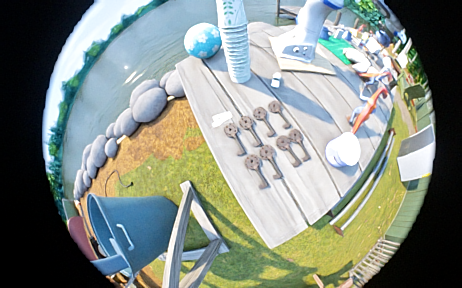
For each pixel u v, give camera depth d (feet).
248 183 1.072
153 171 3.012
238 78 1.356
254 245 2.161
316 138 1.127
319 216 0.869
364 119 0.850
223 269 1.911
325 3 0.450
